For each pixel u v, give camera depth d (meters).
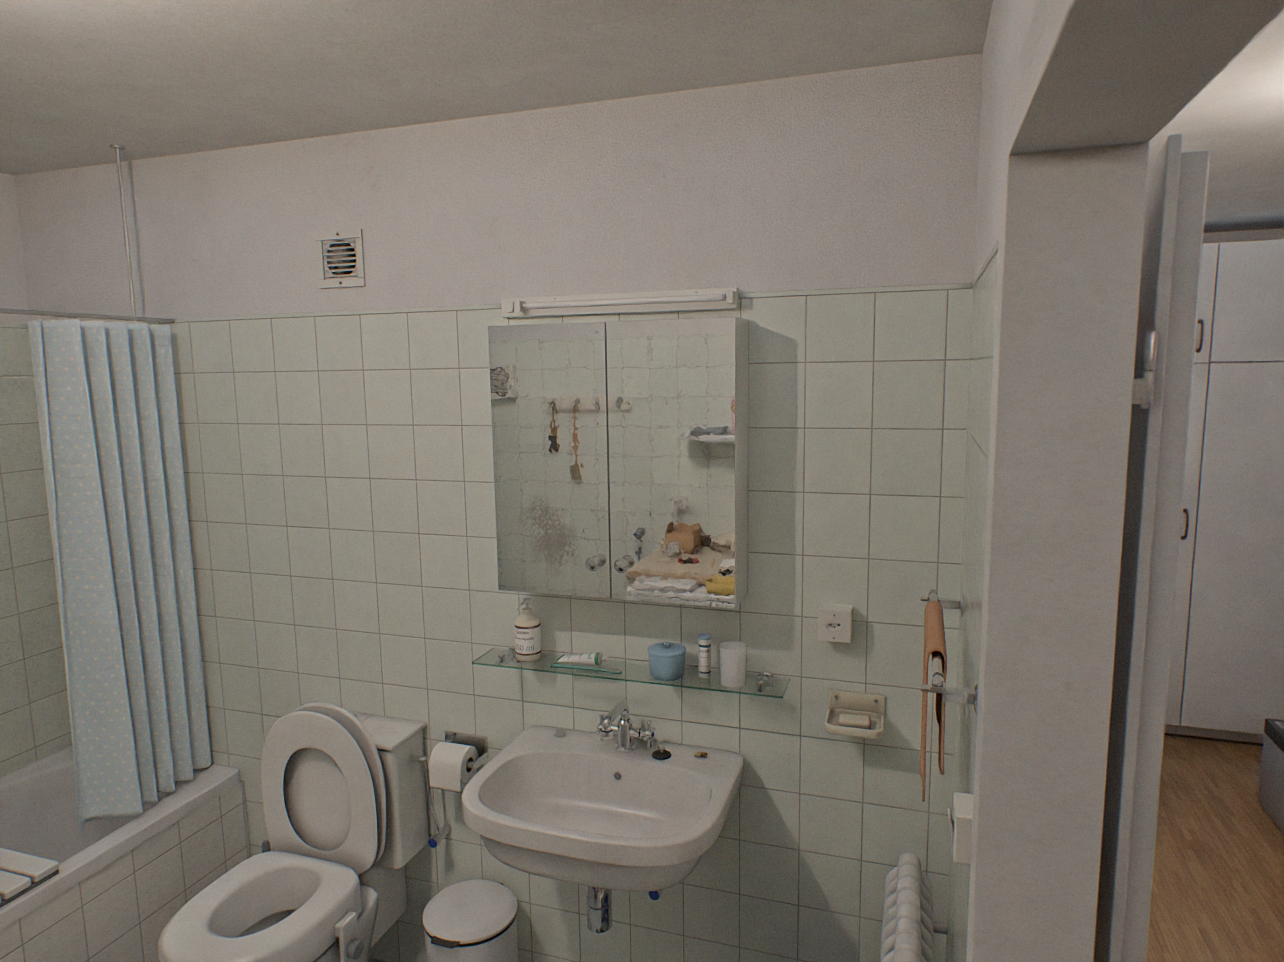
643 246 1.972
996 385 1.012
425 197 2.138
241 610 2.530
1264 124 2.235
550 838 1.720
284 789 2.294
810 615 1.966
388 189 2.169
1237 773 3.619
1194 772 3.633
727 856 2.122
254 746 2.591
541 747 2.108
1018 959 1.087
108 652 2.238
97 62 1.668
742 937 2.141
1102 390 0.964
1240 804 3.366
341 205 2.221
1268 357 3.602
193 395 2.473
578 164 1.995
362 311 2.242
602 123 1.963
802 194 1.840
